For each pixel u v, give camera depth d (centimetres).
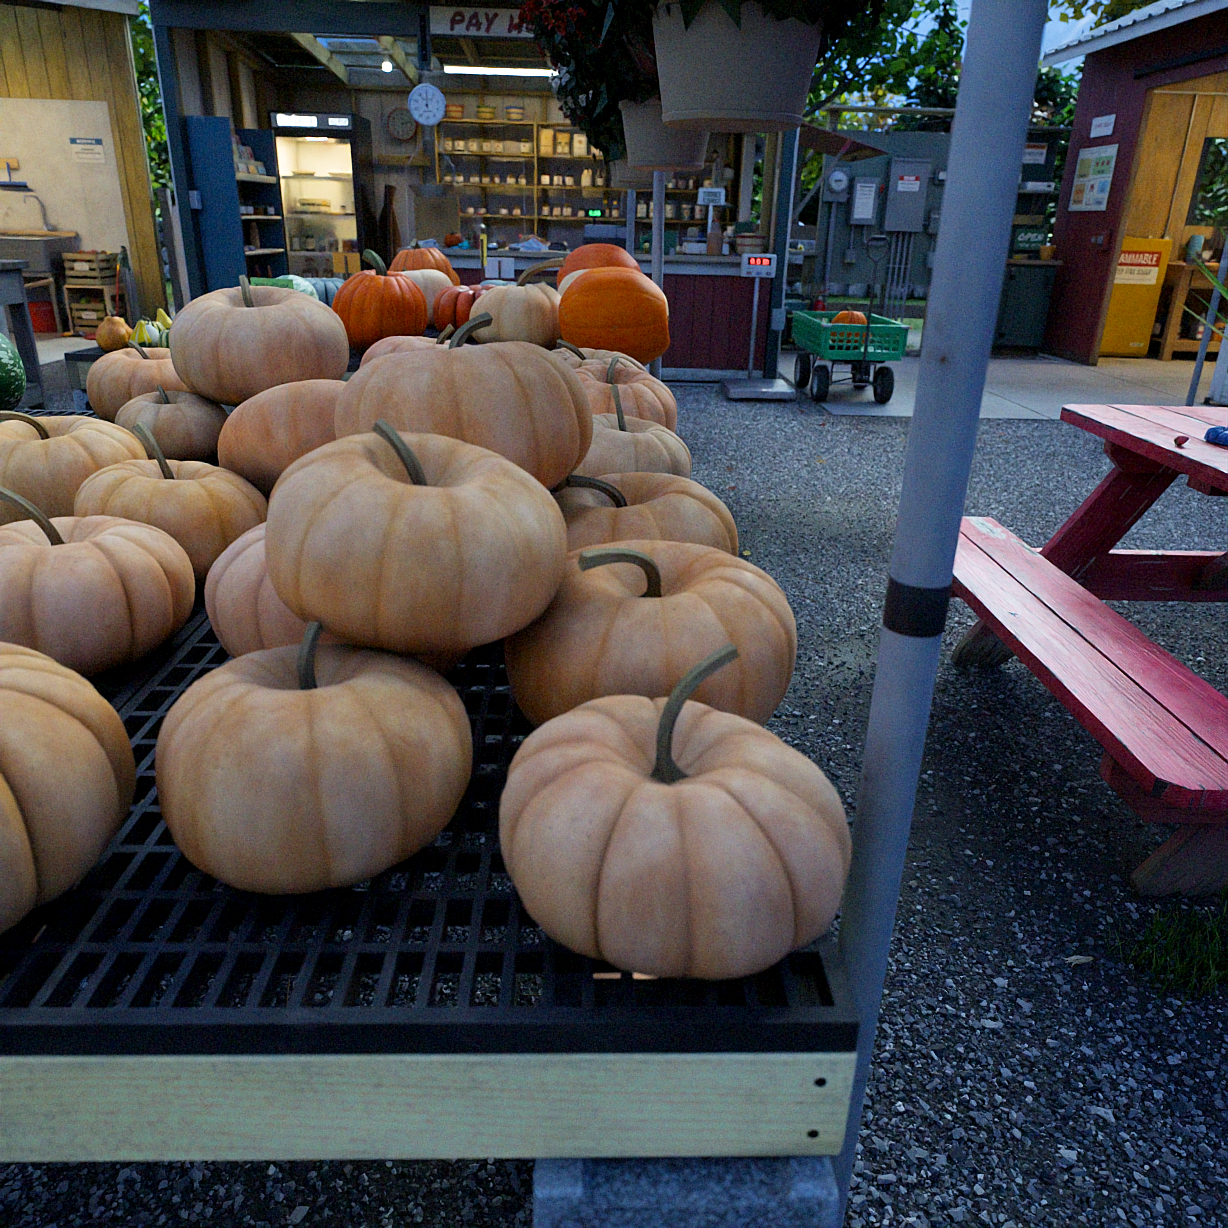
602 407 170.3
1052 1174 126.0
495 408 93.9
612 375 180.6
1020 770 221.0
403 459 74.7
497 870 72.5
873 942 75.3
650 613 76.8
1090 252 893.3
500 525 70.8
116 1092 57.6
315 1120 59.0
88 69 879.0
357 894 67.1
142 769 81.1
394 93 900.5
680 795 58.0
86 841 61.9
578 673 76.1
